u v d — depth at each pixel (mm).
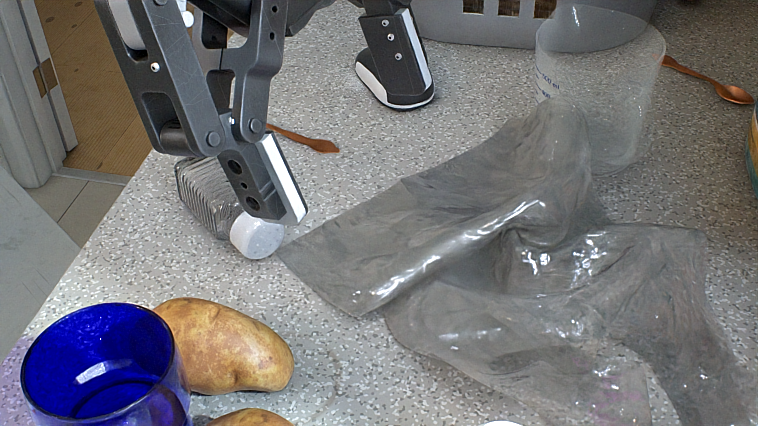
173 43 278
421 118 819
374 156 779
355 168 767
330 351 619
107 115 2424
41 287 893
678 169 754
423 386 594
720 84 834
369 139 797
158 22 273
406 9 369
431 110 827
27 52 2072
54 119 2217
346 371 605
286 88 861
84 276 680
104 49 2679
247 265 684
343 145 792
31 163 2159
